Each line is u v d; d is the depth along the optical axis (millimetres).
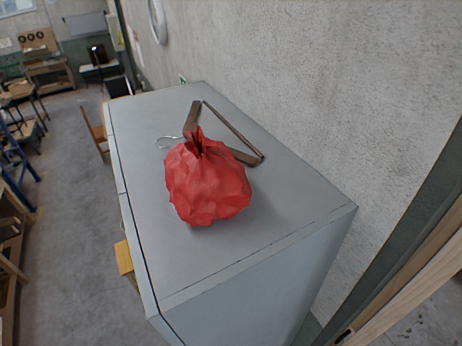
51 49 5513
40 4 4864
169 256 404
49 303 1927
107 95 5591
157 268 386
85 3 5362
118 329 1810
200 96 932
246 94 769
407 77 323
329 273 677
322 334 840
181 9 1039
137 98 929
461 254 444
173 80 1620
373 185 443
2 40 4811
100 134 3324
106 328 1809
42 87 5583
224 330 515
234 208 439
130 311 1926
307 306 819
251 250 414
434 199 342
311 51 468
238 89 806
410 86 324
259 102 714
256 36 613
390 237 440
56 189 3069
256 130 727
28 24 4954
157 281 369
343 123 460
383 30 329
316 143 550
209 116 799
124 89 3548
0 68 4848
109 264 2258
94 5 5489
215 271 384
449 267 475
